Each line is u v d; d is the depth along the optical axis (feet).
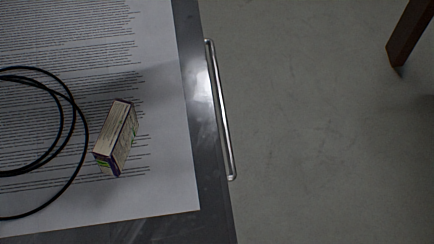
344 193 5.560
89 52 2.818
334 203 5.513
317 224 5.418
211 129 2.652
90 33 2.867
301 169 5.660
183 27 2.900
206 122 2.667
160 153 2.589
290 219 5.433
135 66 2.788
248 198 5.516
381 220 5.449
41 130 2.626
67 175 2.533
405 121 5.921
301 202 5.510
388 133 5.856
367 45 6.326
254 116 5.907
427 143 5.816
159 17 2.920
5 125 2.633
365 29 6.421
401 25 5.802
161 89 2.735
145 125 2.649
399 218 5.462
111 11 2.930
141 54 2.820
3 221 2.435
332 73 6.157
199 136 2.635
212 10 6.489
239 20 6.436
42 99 2.697
